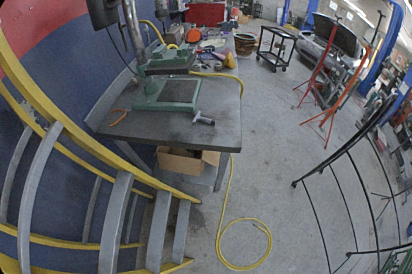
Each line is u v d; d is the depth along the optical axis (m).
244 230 1.055
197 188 1.285
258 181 1.314
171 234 1.033
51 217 0.246
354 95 2.413
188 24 1.249
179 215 0.884
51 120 0.190
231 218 1.123
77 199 0.424
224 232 1.052
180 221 0.857
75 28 0.277
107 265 0.244
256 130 1.666
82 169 0.481
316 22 2.285
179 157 0.972
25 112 0.152
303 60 3.133
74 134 0.238
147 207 1.161
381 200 0.897
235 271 0.836
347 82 2.691
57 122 0.186
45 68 0.215
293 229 1.011
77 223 0.386
